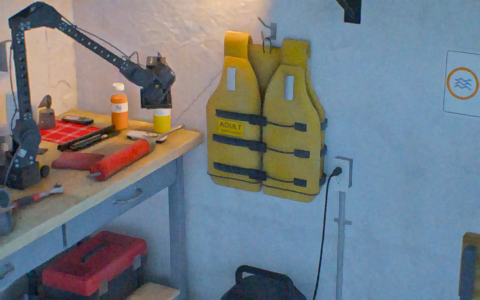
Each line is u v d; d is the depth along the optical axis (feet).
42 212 10.255
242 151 11.996
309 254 12.401
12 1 11.996
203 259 13.227
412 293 11.871
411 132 11.244
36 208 10.348
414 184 11.423
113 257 12.528
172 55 12.472
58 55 12.940
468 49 10.636
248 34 11.652
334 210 12.036
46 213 10.232
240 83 11.729
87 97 13.330
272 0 11.573
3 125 11.483
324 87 11.595
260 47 11.659
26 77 10.552
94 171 11.015
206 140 12.619
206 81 12.348
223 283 13.190
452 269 11.521
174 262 12.907
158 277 13.700
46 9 10.356
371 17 11.053
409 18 10.846
